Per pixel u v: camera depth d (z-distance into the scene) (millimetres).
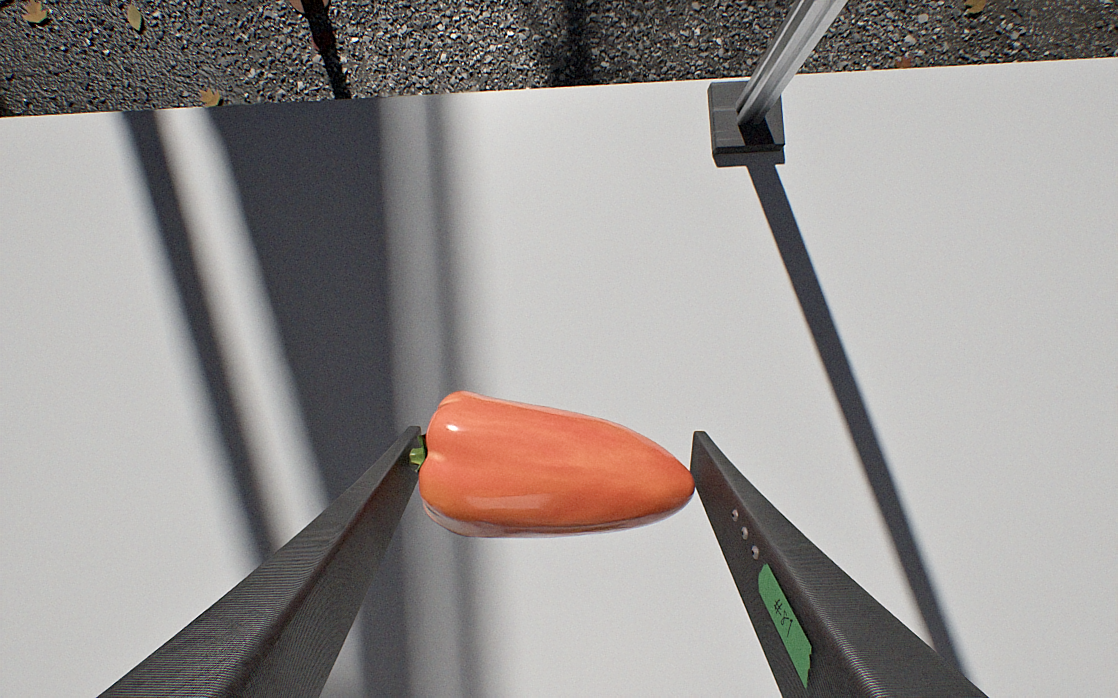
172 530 438
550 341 447
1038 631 425
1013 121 458
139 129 465
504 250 453
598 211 455
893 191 454
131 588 435
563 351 446
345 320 450
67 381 448
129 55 1282
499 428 135
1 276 456
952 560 430
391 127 463
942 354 443
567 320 448
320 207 458
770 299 448
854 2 1273
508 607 431
